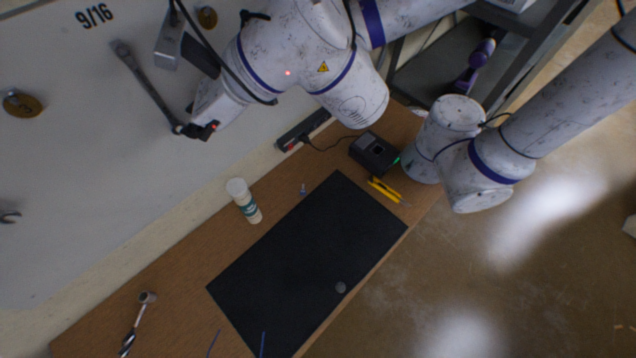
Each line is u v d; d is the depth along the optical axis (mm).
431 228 1808
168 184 668
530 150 558
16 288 548
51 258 562
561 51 2738
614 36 403
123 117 484
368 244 866
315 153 1056
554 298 1582
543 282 1627
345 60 342
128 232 674
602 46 419
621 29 397
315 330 746
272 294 794
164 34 327
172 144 599
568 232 1782
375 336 1496
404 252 1729
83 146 466
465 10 812
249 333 744
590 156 2085
